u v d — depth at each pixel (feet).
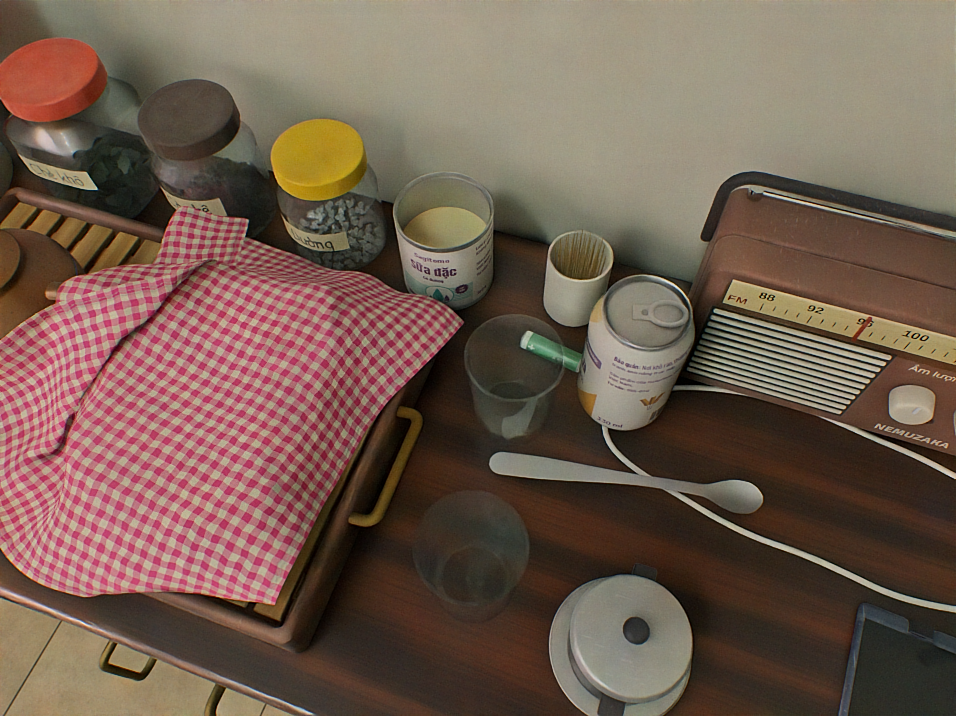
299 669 1.562
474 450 1.802
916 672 1.513
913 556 1.660
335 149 1.836
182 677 4.075
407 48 1.758
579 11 1.526
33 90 1.858
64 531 1.470
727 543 1.681
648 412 1.695
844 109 1.509
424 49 1.744
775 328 1.583
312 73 1.933
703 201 1.845
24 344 1.600
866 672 1.514
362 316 1.669
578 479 1.737
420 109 1.910
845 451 1.787
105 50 2.137
